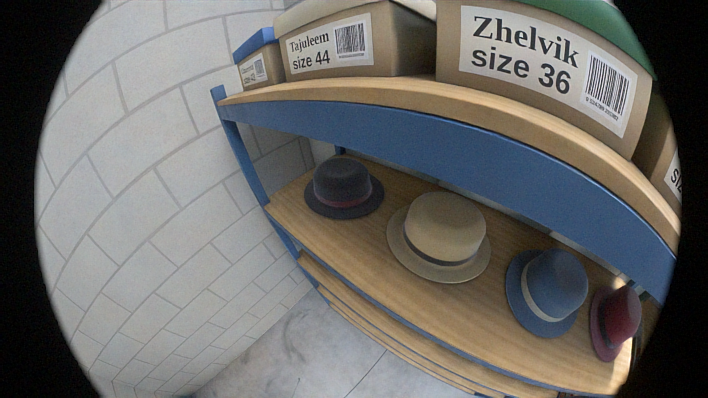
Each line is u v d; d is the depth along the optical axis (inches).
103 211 9.42
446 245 13.34
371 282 15.06
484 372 15.18
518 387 10.99
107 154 8.67
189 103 17.17
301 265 32.83
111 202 10.63
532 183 2.59
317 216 21.54
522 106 3.03
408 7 4.42
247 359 41.74
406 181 25.29
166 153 17.08
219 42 15.81
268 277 44.06
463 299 12.72
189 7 8.65
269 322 50.76
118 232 12.11
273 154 33.10
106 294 8.68
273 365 41.51
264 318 48.02
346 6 4.53
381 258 16.78
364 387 36.91
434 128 3.50
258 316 45.38
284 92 6.08
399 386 36.13
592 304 6.84
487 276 13.78
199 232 25.50
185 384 22.82
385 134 4.43
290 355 44.81
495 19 2.47
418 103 3.46
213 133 22.30
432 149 3.83
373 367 41.76
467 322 11.19
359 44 5.59
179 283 23.34
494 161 2.99
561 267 9.17
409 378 37.69
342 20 5.17
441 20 3.43
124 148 10.98
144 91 10.63
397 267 15.91
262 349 45.42
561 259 9.55
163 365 17.57
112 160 9.66
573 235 2.20
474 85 4.20
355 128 4.94
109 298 9.13
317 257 17.92
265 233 38.63
